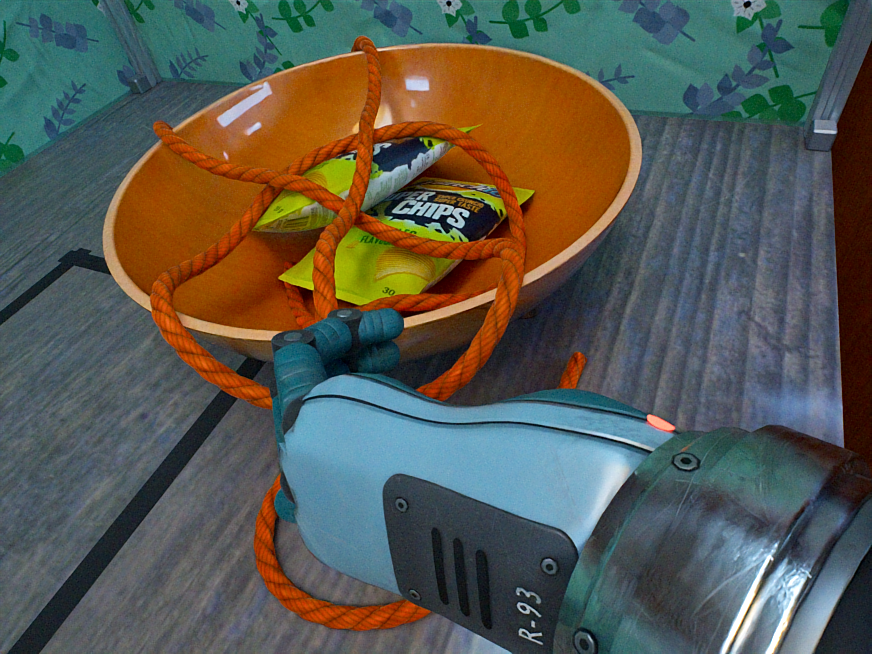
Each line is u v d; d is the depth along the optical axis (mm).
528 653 104
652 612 71
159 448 344
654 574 73
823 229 400
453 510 103
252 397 251
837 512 73
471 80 452
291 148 462
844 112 584
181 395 371
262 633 263
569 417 103
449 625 255
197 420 354
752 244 399
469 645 248
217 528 302
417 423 114
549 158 411
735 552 69
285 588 266
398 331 188
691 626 67
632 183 294
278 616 267
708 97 505
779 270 378
